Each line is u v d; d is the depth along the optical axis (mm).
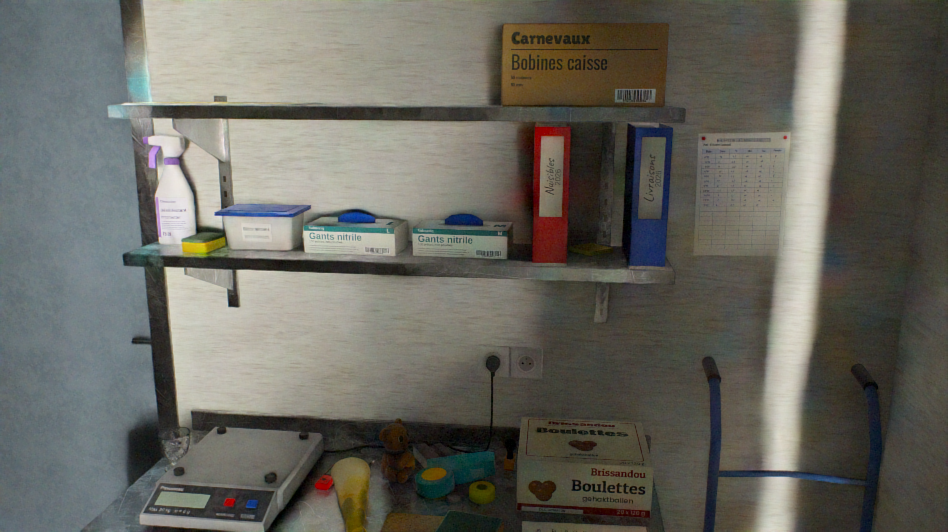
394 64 1875
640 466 1680
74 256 2389
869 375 1782
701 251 1874
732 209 1843
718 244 1865
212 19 1910
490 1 1814
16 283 2437
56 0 2219
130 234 2348
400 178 1935
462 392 2038
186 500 1674
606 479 1693
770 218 1836
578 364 1979
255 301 2060
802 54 1750
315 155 1951
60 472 2570
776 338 1898
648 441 1970
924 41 1711
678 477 2010
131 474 2535
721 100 1794
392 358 2043
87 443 2531
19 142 2330
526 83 1602
